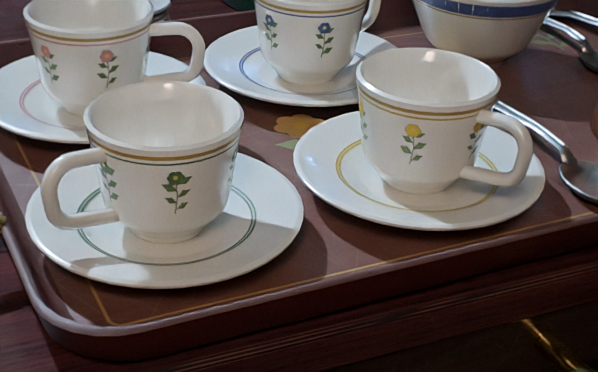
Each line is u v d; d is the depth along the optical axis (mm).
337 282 377
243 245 408
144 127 431
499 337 437
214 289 399
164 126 434
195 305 390
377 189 459
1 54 558
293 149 502
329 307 385
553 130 531
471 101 423
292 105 516
